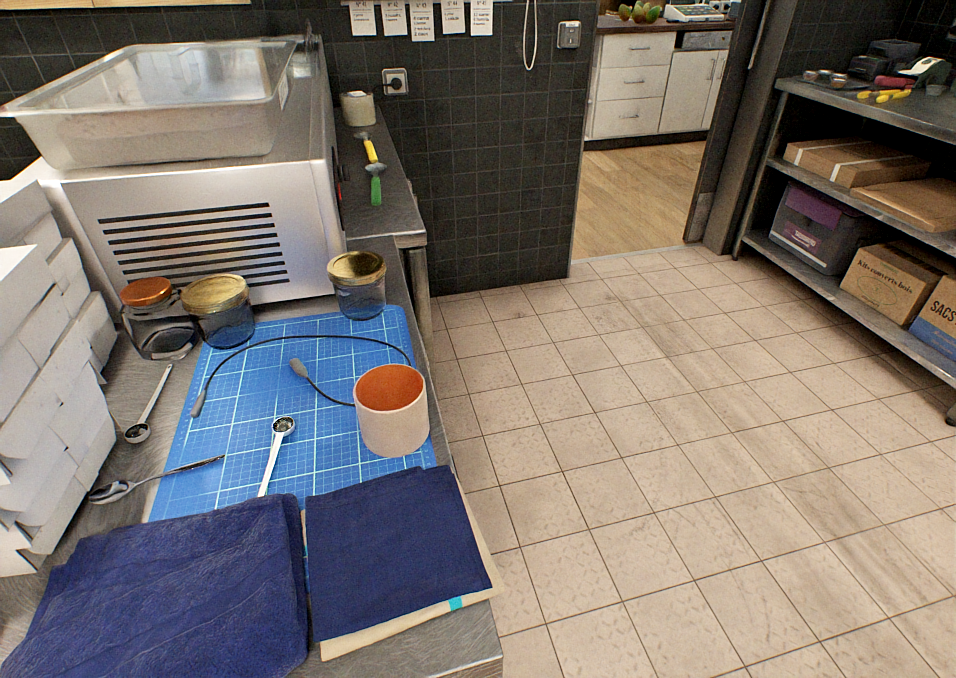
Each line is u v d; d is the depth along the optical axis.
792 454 1.725
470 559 0.493
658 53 3.874
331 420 0.640
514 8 1.866
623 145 4.300
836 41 2.270
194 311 0.700
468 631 0.447
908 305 1.992
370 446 0.585
